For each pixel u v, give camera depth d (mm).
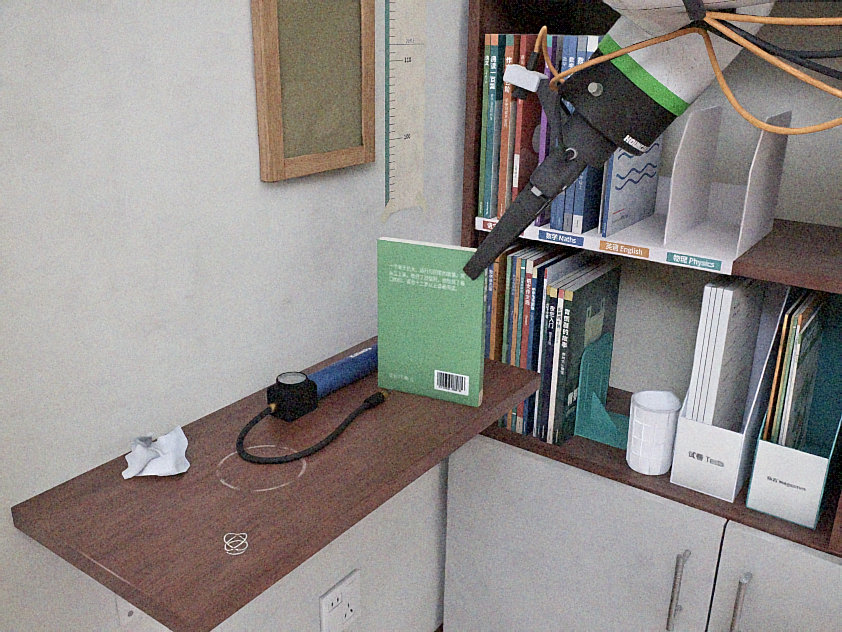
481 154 1166
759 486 1091
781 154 1093
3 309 678
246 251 893
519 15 1190
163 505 727
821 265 987
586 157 768
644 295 1390
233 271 883
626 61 708
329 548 1150
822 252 1044
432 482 1358
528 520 1275
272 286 939
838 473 1197
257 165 879
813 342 1114
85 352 752
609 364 1356
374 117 996
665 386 1415
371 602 1279
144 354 809
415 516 1336
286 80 871
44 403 729
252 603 1035
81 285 734
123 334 783
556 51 1072
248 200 879
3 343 685
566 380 1225
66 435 755
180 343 844
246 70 838
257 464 796
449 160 1188
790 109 1175
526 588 1318
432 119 1130
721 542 1094
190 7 765
